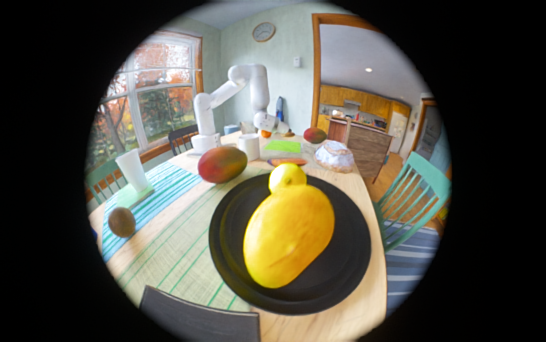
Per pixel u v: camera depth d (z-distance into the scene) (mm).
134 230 133
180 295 80
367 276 97
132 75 335
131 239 124
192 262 128
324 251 144
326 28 677
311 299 84
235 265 127
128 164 191
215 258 124
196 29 527
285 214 117
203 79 1037
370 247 120
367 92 3063
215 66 1080
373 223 177
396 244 259
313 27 504
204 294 92
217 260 123
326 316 68
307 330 57
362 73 1754
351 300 76
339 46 1030
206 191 279
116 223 90
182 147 1141
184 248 146
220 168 249
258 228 116
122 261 76
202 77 996
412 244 510
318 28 496
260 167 389
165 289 79
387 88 1874
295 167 198
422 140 1338
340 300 71
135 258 96
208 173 246
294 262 93
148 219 180
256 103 409
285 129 487
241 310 82
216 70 1127
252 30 716
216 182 269
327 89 3805
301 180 189
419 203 922
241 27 708
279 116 1188
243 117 1477
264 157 458
